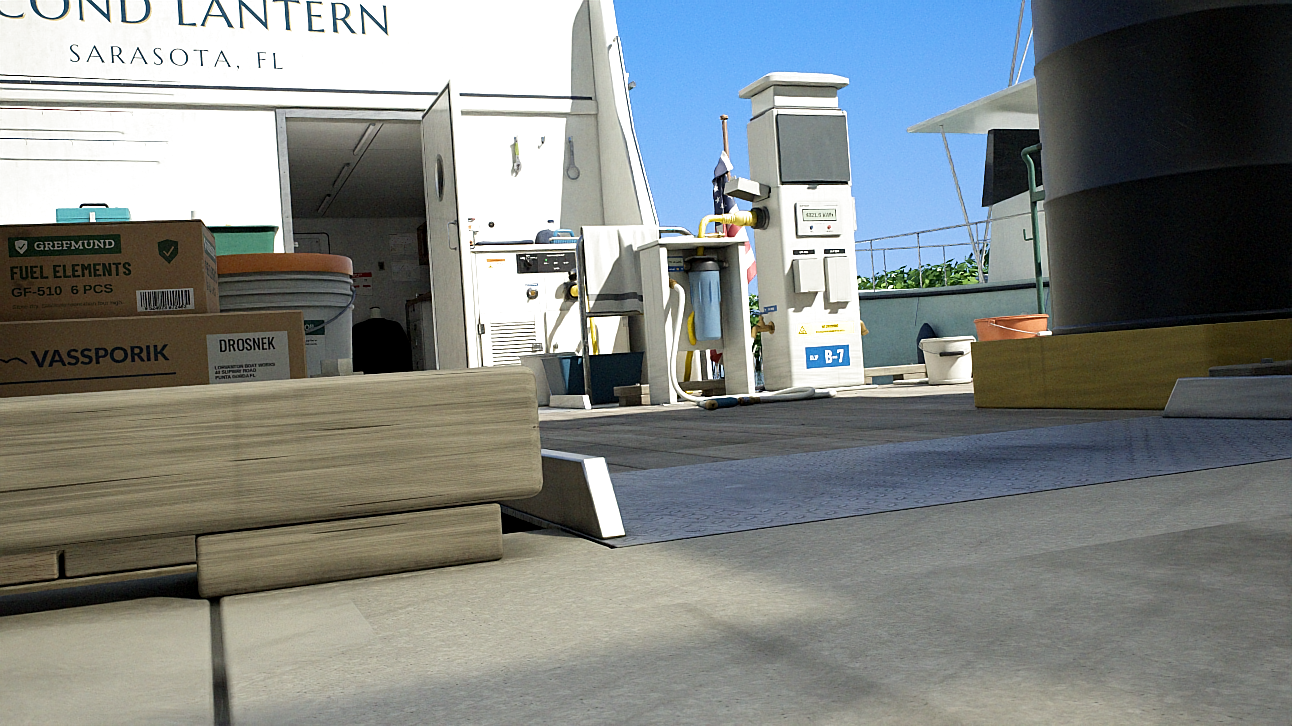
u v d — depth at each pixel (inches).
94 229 56.54
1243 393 66.50
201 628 26.63
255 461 30.83
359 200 384.05
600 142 279.59
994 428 73.17
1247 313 80.57
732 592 26.53
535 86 275.12
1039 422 75.65
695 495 46.91
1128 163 84.29
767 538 34.24
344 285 75.35
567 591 28.06
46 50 235.20
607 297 189.89
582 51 280.41
